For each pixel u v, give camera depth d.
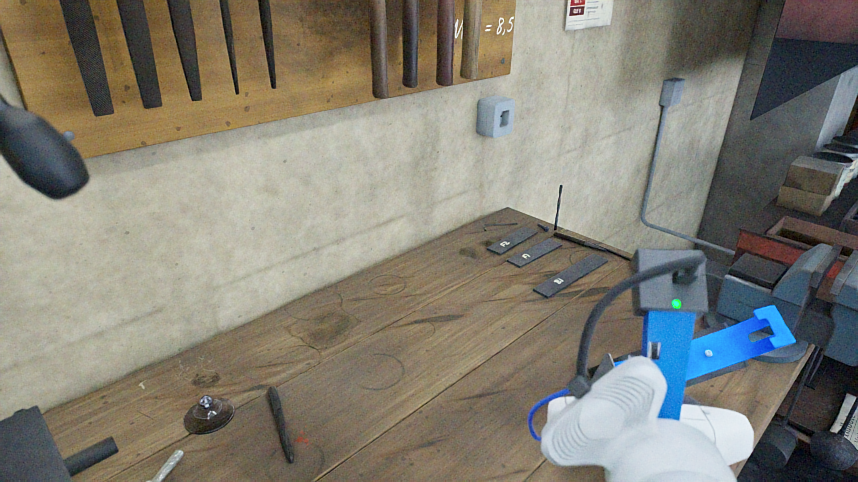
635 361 0.337
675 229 2.337
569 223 1.611
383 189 1.021
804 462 1.731
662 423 0.343
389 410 0.720
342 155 0.925
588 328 0.342
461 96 1.086
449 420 0.707
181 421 0.698
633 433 0.333
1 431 0.381
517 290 0.986
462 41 0.912
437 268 1.052
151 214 0.731
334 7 0.799
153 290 0.769
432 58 0.971
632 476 0.314
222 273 0.838
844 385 1.695
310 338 0.854
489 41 1.063
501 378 0.779
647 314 0.352
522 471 0.638
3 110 0.249
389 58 0.903
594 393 0.341
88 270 0.698
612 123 1.587
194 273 0.805
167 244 0.760
